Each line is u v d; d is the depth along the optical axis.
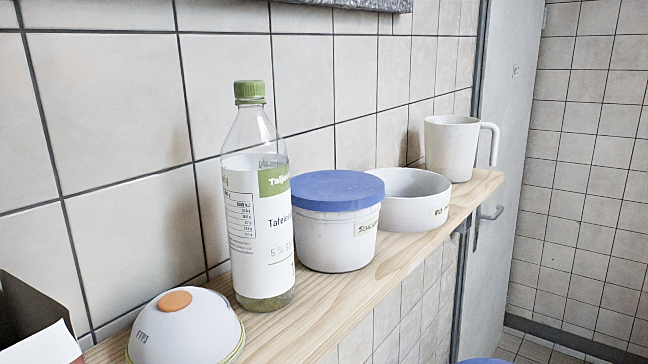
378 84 0.845
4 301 0.350
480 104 1.358
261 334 0.454
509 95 1.626
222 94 0.531
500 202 1.814
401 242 0.658
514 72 1.619
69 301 0.419
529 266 2.360
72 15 0.379
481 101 1.354
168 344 0.391
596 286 2.177
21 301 0.332
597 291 2.181
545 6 1.988
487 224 1.688
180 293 0.432
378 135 0.881
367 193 0.546
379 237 0.677
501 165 1.713
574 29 1.944
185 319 0.403
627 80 1.875
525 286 2.404
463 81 1.250
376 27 0.802
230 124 0.549
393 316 1.115
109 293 0.452
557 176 2.151
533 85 1.965
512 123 1.747
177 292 0.434
